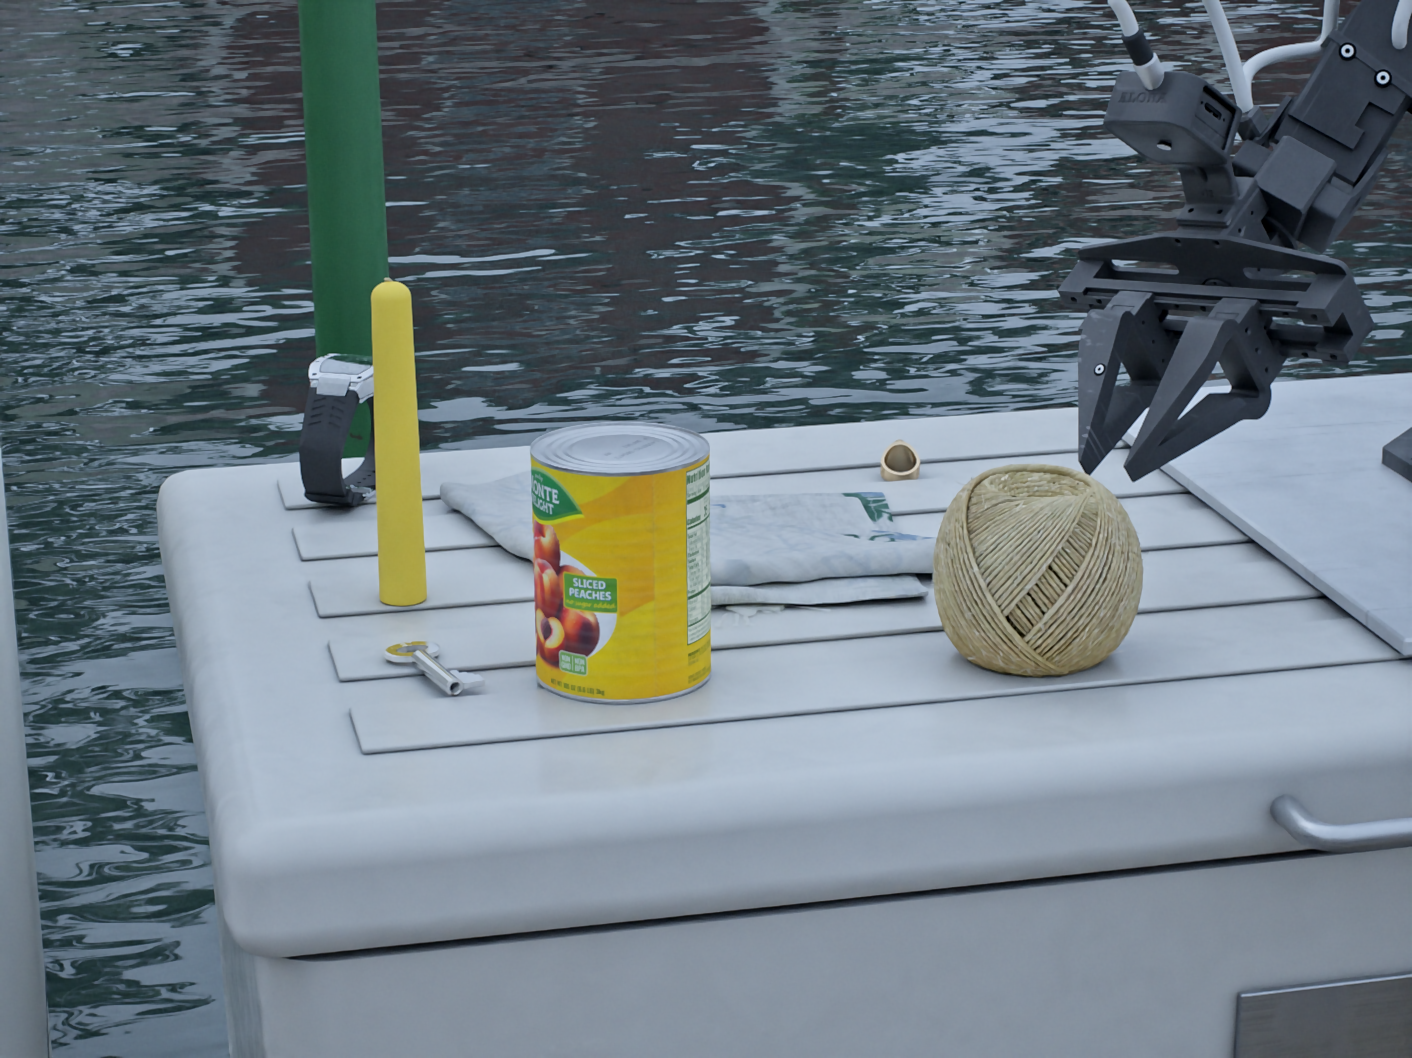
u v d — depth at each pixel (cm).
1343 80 138.7
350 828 114.1
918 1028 123.1
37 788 377.7
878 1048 123.0
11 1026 140.2
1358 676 128.0
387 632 134.3
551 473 122.8
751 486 155.3
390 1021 117.5
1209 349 130.0
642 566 122.9
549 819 115.5
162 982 325.3
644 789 117.1
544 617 125.5
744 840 117.2
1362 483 150.7
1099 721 123.2
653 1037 120.4
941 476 156.7
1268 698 125.6
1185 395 130.2
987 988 123.2
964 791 119.0
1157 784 120.7
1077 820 120.3
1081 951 123.7
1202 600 136.7
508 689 127.3
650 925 118.8
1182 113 129.2
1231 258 133.7
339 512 151.5
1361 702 125.0
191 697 131.4
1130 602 126.9
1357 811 123.1
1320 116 138.8
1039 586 125.1
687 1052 121.0
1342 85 138.7
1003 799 119.3
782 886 118.3
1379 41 138.4
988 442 161.7
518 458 160.5
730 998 120.6
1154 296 135.9
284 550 145.7
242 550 145.7
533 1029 119.1
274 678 128.8
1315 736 122.4
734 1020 121.0
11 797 137.8
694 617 125.2
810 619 134.6
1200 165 133.3
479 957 117.5
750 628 133.5
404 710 124.2
